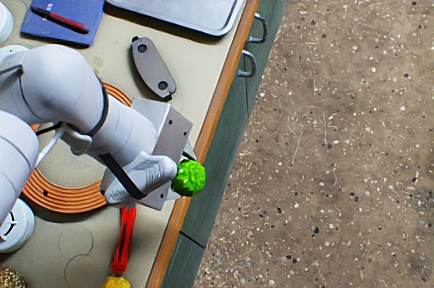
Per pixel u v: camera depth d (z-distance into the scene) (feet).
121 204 1.900
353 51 6.058
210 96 3.050
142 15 3.245
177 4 3.234
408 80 5.900
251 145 5.840
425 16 6.109
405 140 5.704
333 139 5.777
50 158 3.027
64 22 3.205
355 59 6.028
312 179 5.671
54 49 1.435
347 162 5.690
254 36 4.230
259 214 5.615
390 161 5.652
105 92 1.697
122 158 1.866
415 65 5.944
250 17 3.191
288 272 5.417
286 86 6.003
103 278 2.804
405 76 5.917
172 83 3.025
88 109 1.536
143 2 3.260
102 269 2.818
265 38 3.904
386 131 5.752
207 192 4.208
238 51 3.129
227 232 5.590
